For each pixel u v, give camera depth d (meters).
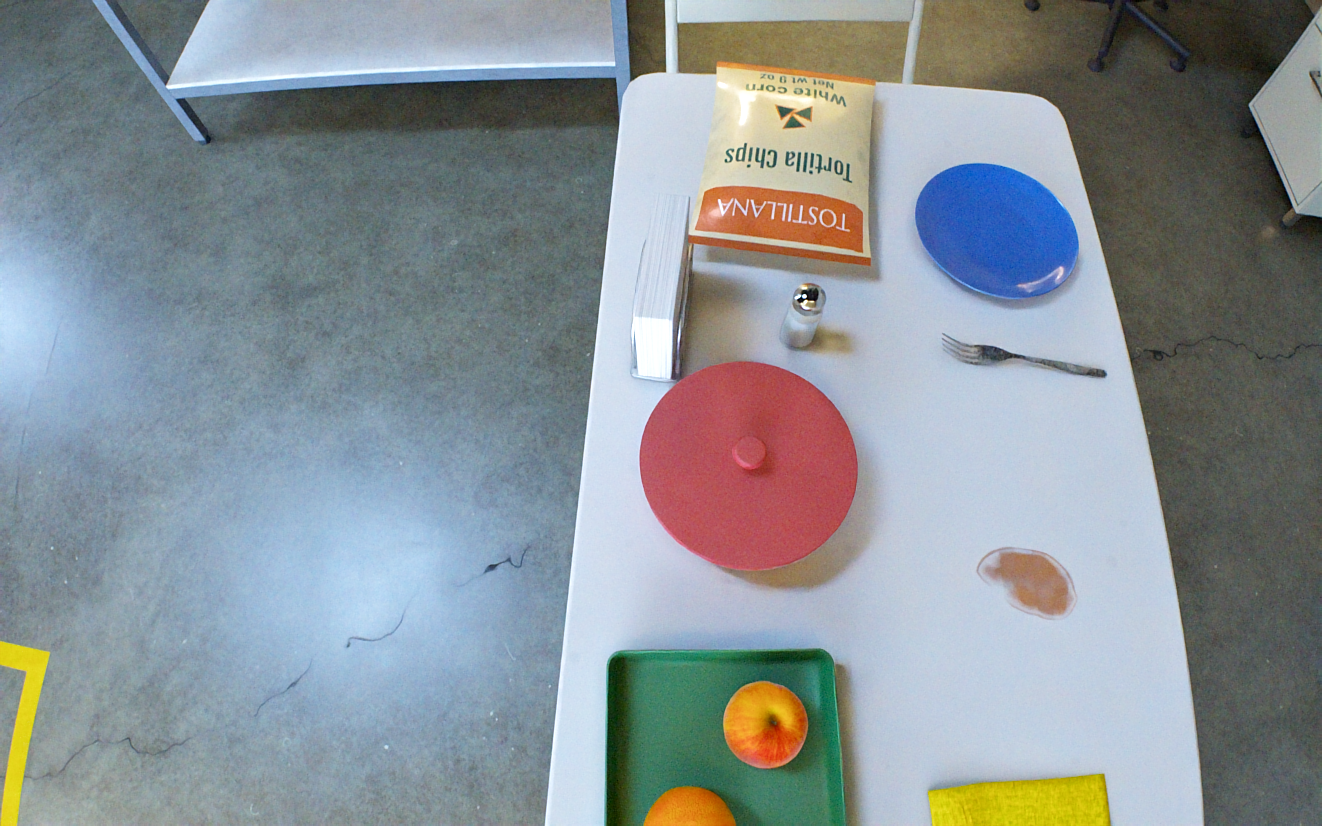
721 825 0.525
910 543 0.677
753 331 0.779
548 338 1.630
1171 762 0.583
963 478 0.703
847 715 0.615
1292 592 1.331
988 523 0.683
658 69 1.985
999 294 0.769
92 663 1.341
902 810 0.581
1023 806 0.573
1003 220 0.827
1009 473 0.703
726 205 0.791
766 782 0.592
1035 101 0.917
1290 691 1.248
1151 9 2.096
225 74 1.722
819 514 0.629
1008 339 0.767
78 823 1.208
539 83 1.975
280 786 1.248
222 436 1.548
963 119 0.904
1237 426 1.491
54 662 1.341
